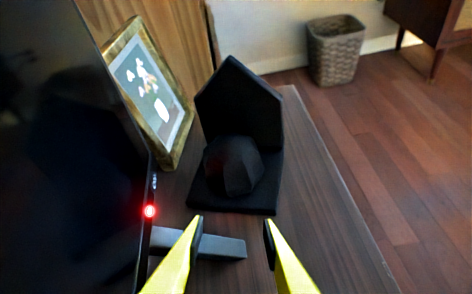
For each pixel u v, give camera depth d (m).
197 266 0.298
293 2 1.448
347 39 1.304
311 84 1.543
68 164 0.158
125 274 0.199
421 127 1.204
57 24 0.175
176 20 0.548
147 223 0.256
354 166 1.111
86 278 0.154
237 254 0.293
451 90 1.343
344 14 1.449
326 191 0.340
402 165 1.081
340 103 1.394
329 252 0.288
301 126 0.427
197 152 0.420
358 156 1.143
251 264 0.291
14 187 0.118
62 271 0.137
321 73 1.434
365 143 1.187
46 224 0.133
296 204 0.333
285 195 0.344
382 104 1.344
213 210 0.344
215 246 0.287
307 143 0.400
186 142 0.439
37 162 0.135
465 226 0.885
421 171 1.050
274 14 1.476
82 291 0.149
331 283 0.268
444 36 1.178
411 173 1.050
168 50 0.586
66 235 0.145
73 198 0.157
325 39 1.295
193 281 0.288
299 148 0.396
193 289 0.282
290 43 1.595
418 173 1.046
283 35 1.558
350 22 1.448
